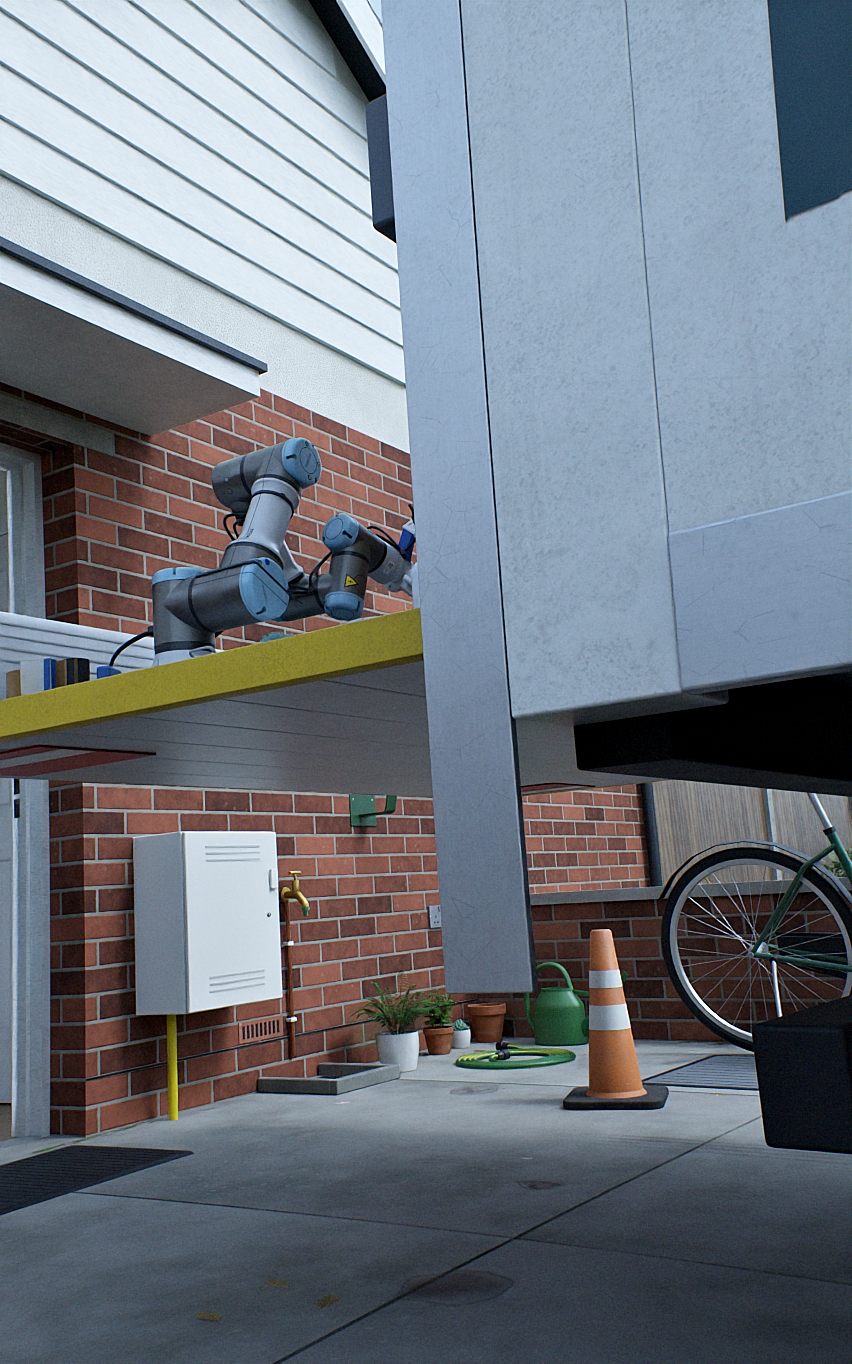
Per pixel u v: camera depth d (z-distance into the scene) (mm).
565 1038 4795
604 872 6393
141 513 4069
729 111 1026
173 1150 3224
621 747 1146
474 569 1128
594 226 1087
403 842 4996
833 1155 2750
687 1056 4342
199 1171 2973
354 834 4743
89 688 1589
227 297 4586
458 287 1168
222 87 4722
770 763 1317
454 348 1164
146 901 3781
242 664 1442
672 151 1051
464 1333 1780
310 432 4878
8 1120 3999
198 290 4461
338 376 5088
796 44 999
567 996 4838
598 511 1058
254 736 1841
